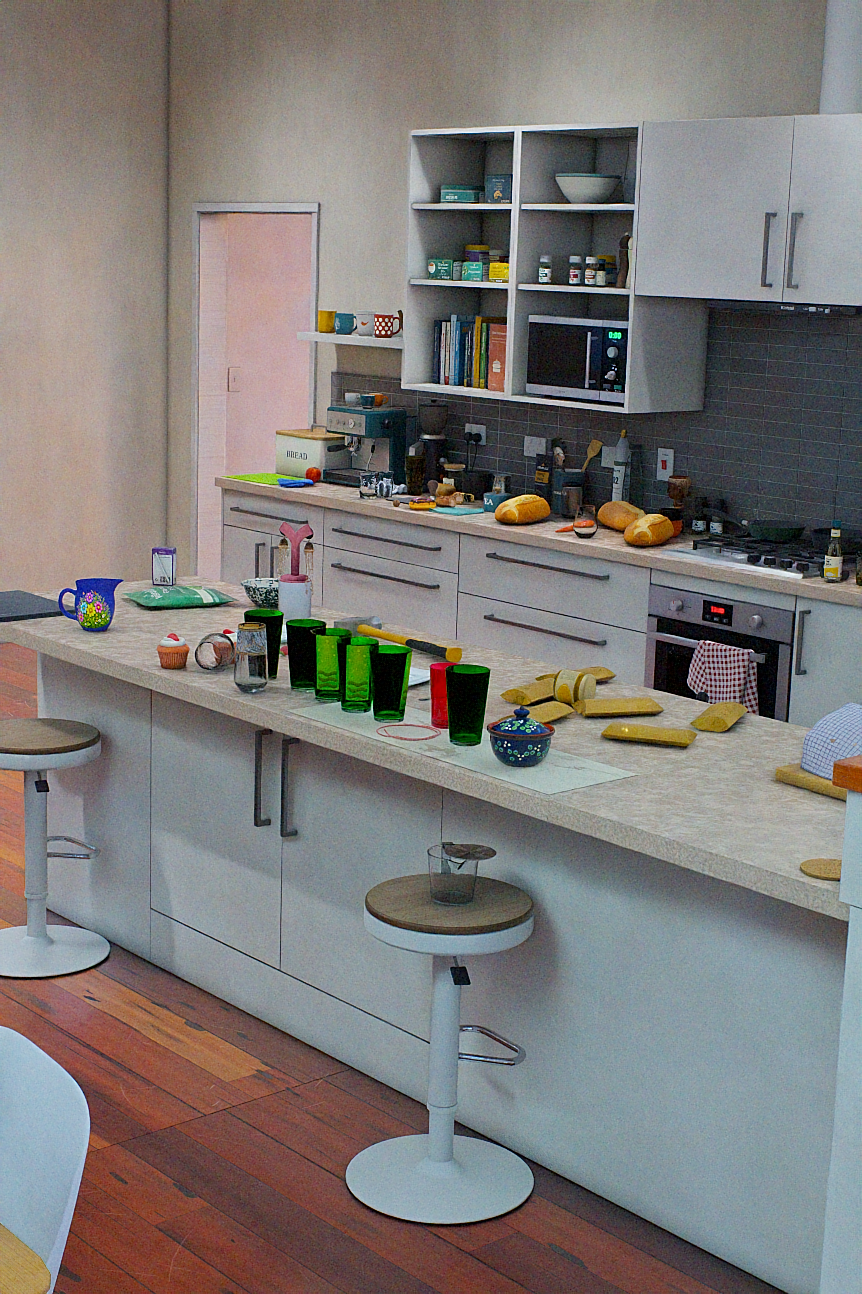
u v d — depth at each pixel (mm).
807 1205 3493
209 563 9474
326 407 8545
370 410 7868
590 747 3830
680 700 4267
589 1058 3878
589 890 3826
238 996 4798
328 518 7658
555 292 7146
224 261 9232
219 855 4793
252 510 8033
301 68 8420
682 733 3847
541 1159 4019
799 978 3450
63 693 5278
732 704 4104
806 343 6549
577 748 3818
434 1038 3864
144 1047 4554
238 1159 4009
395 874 4280
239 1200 3837
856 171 5859
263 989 4713
